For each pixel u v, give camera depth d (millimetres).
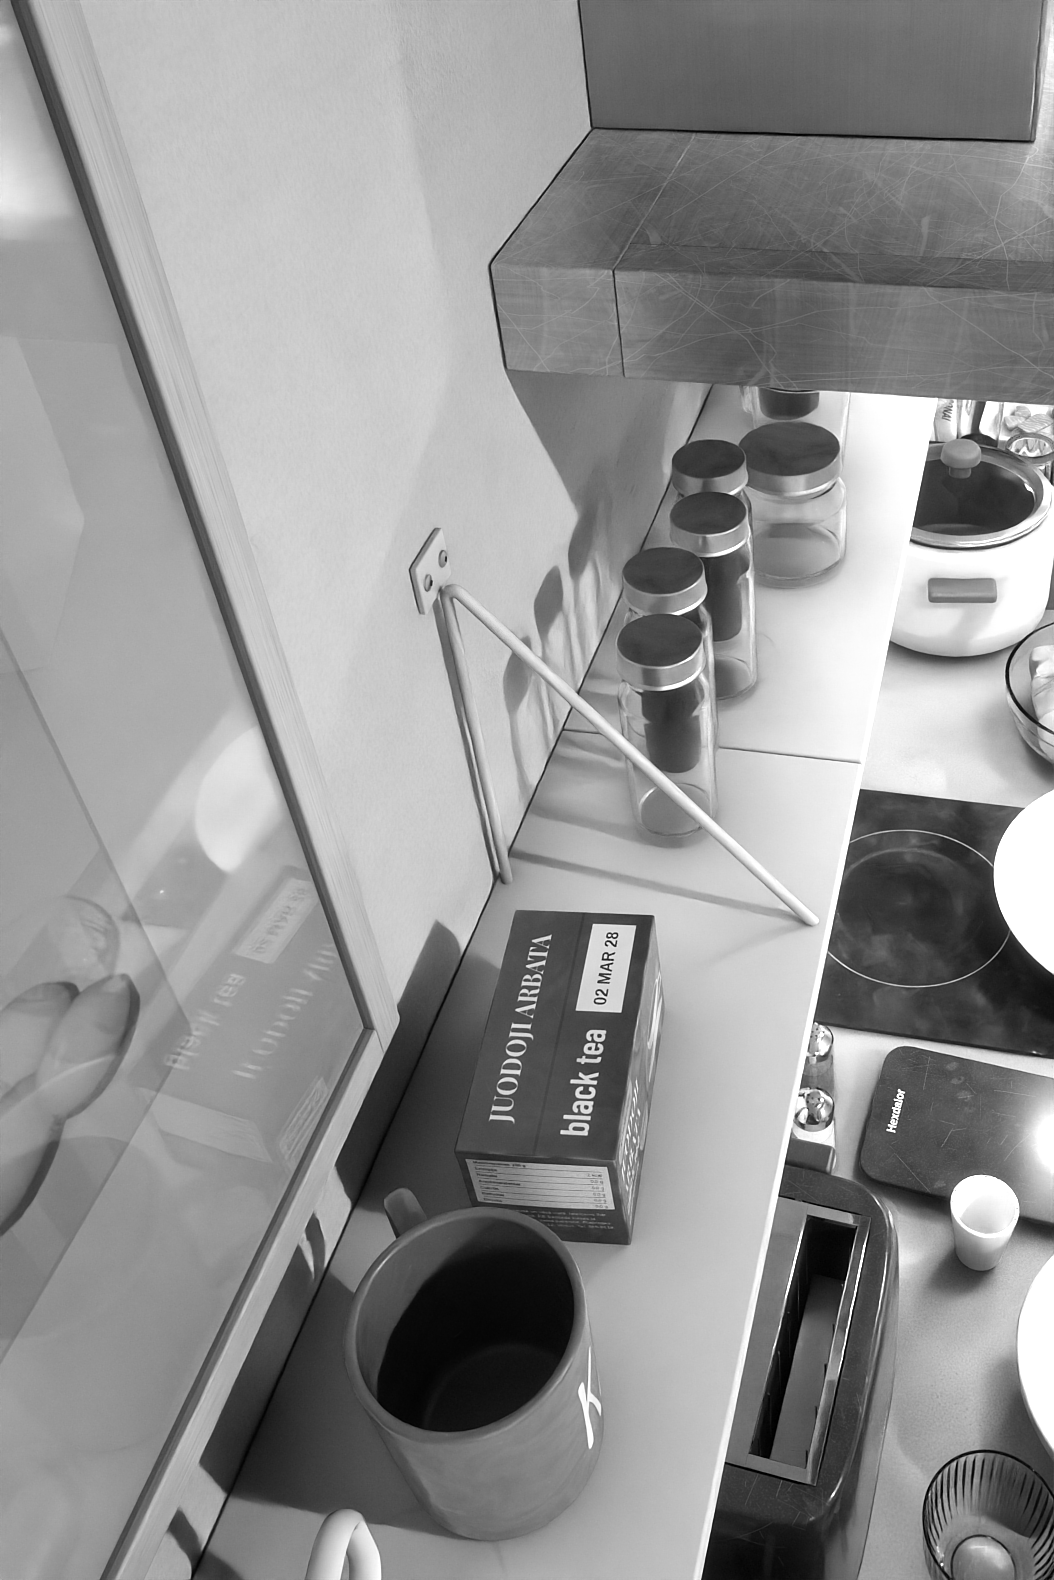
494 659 732
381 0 539
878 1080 1207
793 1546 789
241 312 467
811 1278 958
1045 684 1465
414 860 656
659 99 776
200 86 432
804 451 914
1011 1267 1079
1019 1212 1093
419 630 635
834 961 1297
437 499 639
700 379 682
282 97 478
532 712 801
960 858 1384
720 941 728
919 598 1555
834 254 657
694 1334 577
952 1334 1043
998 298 625
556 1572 515
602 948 642
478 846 737
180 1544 511
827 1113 1093
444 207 614
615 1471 540
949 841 1401
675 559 763
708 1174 631
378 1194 631
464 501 671
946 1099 1170
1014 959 1289
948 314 635
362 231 543
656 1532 523
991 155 737
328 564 544
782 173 732
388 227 564
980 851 1389
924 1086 1180
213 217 445
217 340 455
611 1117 577
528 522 761
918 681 1590
